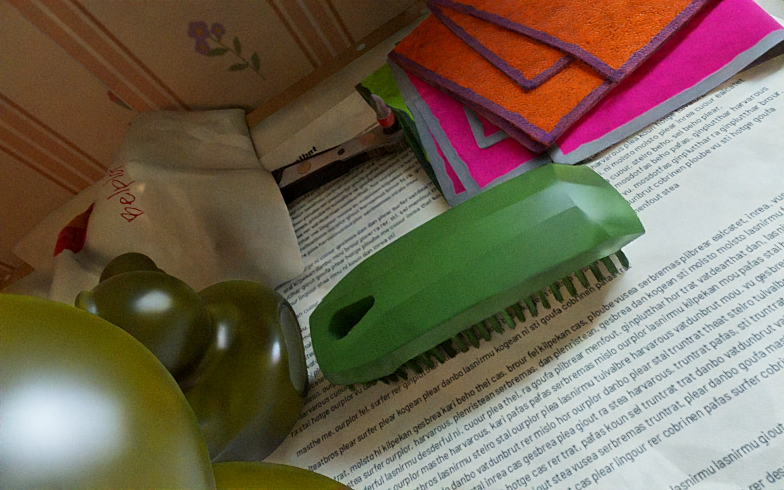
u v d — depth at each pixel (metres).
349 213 0.249
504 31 0.243
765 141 0.179
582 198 0.163
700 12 0.207
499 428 0.166
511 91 0.223
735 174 0.177
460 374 0.181
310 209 0.263
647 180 0.190
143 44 0.318
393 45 0.312
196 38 0.326
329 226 0.251
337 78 0.319
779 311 0.149
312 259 0.244
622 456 0.147
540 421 0.162
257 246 0.246
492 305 0.162
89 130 0.346
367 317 0.170
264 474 0.057
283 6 0.331
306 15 0.340
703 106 0.196
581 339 0.170
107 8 0.297
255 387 0.166
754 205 0.169
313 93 0.322
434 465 0.168
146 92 0.341
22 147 0.339
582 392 0.161
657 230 0.178
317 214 0.259
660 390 0.152
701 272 0.165
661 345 0.158
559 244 0.155
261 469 0.058
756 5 0.199
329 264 0.237
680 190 0.182
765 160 0.175
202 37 0.327
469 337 0.176
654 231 0.178
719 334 0.153
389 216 0.237
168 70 0.335
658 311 0.164
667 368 0.154
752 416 0.139
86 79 0.322
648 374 0.155
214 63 0.342
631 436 0.149
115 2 0.296
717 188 0.177
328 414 0.195
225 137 0.309
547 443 0.157
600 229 0.155
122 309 0.151
